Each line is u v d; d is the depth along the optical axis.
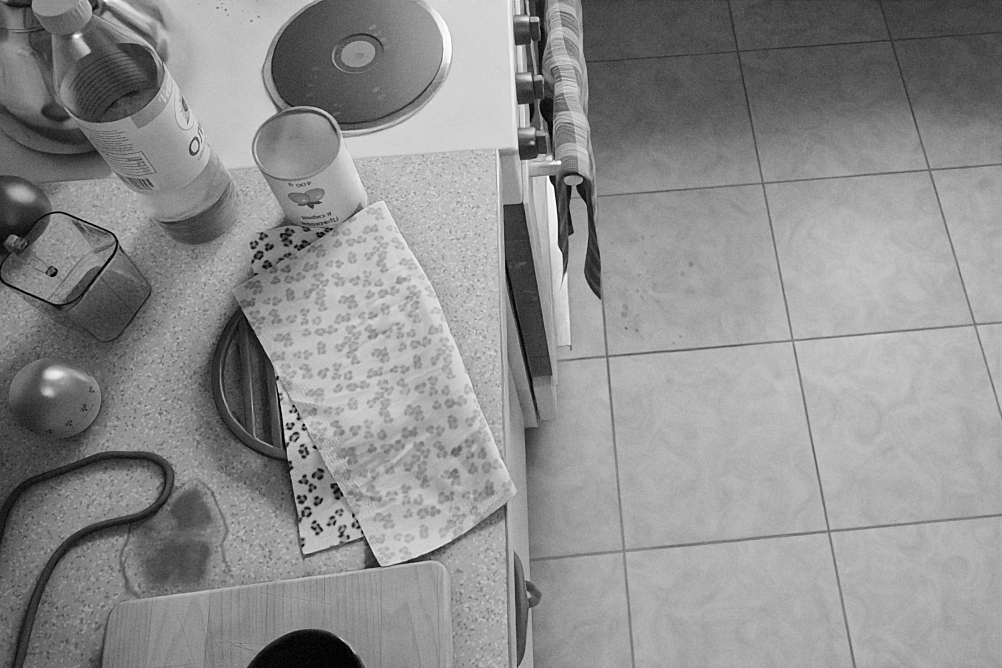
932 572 1.610
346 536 0.799
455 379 0.843
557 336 1.610
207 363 0.877
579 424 1.737
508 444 0.861
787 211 1.960
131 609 0.751
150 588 0.780
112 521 0.800
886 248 1.917
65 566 0.789
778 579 1.605
